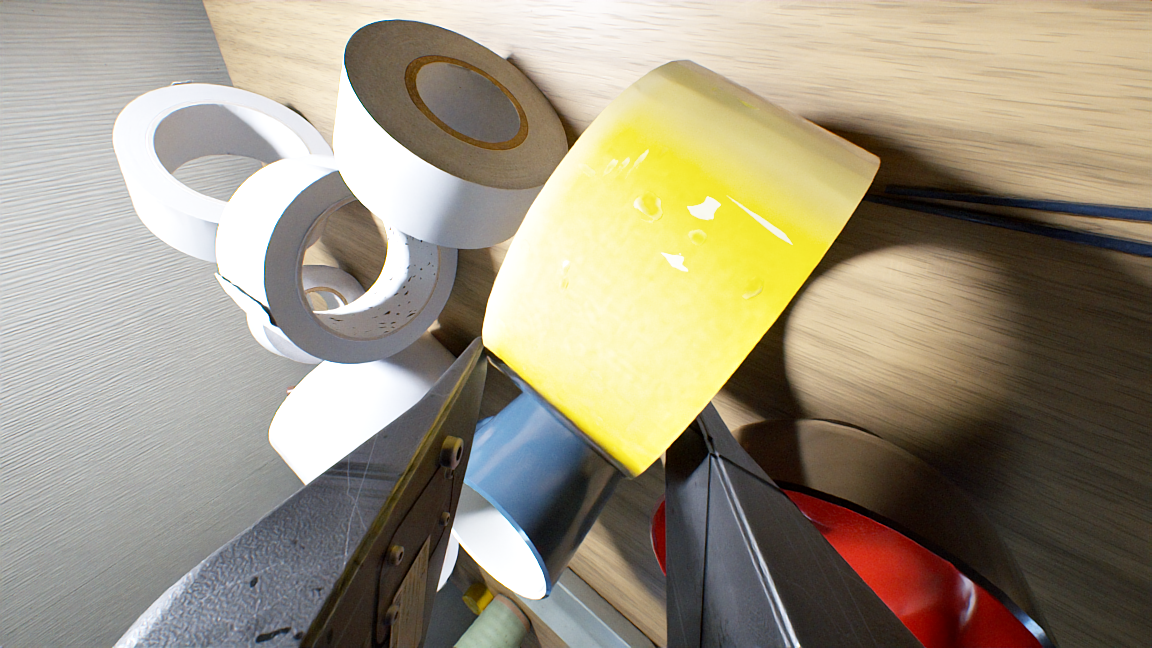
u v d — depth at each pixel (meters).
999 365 0.131
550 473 0.197
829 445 0.129
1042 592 0.155
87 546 0.419
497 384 0.313
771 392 0.182
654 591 0.318
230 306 0.446
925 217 0.125
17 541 0.374
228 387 0.475
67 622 0.429
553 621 0.431
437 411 0.081
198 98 0.260
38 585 0.398
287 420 0.247
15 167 0.299
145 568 0.473
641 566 0.313
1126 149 0.098
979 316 0.129
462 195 0.137
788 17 0.123
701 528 0.081
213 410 0.470
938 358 0.140
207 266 0.416
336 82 0.259
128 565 0.457
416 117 0.134
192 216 0.232
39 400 0.353
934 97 0.113
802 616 0.055
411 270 0.267
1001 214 0.116
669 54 0.145
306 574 0.053
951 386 0.142
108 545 0.434
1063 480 0.135
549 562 0.183
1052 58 0.099
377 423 0.241
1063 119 0.102
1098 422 0.124
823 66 0.123
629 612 0.359
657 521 0.159
